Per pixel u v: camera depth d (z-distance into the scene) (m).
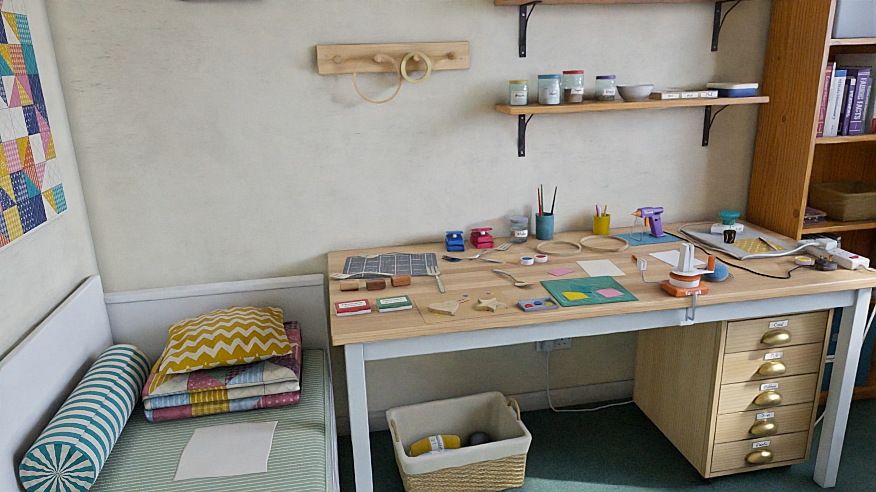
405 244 2.197
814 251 1.941
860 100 2.082
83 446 1.368
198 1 1.859
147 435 1.629
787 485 2.009
